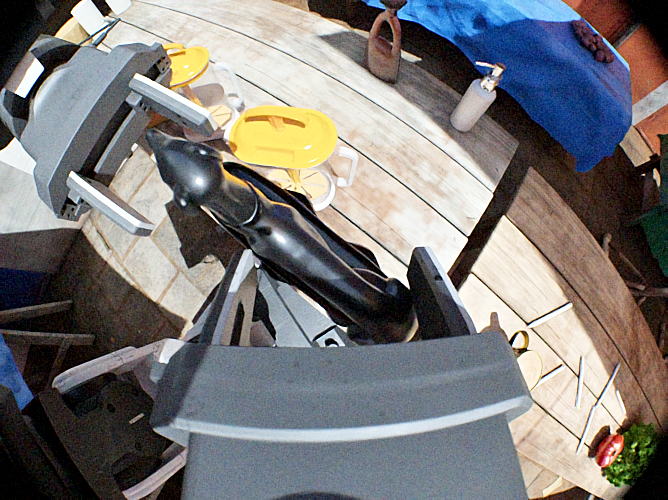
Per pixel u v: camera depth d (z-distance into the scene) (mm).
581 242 476
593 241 476
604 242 1185
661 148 866
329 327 998
